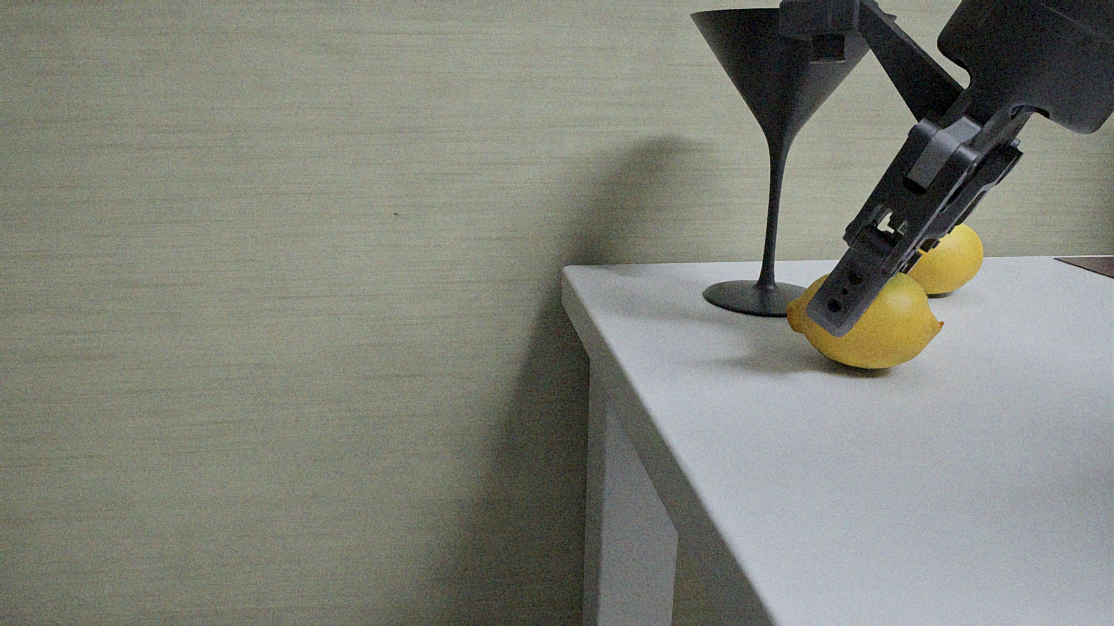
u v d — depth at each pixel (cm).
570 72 54.7
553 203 57.4
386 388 59.9
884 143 59.7
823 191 60.2
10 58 49.1
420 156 55.0
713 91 56.5
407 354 59.3
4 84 49.5
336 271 56.6
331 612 65.4
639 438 34.5
